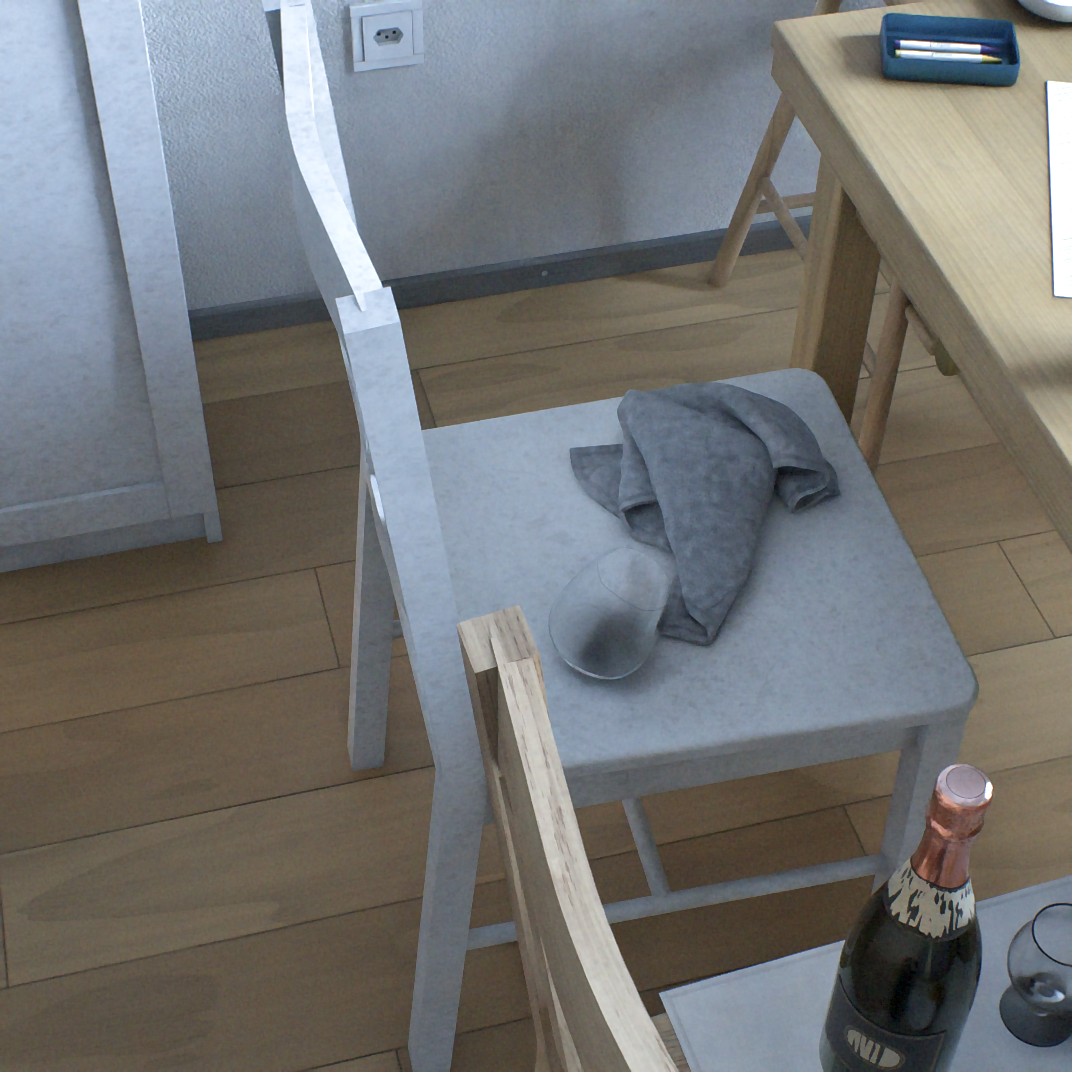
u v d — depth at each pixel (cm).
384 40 227.4
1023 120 157.2
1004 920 137.3
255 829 196.8
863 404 244.4
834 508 166.7
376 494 150.0
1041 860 195.5
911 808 161.7
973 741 206.3
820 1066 129.0
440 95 235.1
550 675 152.9
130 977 184.4
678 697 151.5
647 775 151.7
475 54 232.2
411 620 130.5
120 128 180.1
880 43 163.9
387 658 190.1
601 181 251.2
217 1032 180.4
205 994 183.2
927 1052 119.7
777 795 200.8
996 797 201.1
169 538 224.7
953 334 143.2
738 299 259.0
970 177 151.4
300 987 183.9
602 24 233.9
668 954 187.1
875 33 166.3
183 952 186.4
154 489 214.2
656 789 153.4
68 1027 180.5
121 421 206.8
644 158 250.4
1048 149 154.3
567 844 85.9
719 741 148.6
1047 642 216.4
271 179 237.3
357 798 199.7
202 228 239.8
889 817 167.6
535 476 168.9
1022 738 206.7
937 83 160.9
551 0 229.6
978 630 217.5
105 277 192.8
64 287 192.3
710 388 169.9
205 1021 181.2
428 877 157.6
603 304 257.8
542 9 230.2
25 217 185.3
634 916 166.6
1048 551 226.5
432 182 244.1
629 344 252.0
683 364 249.3
